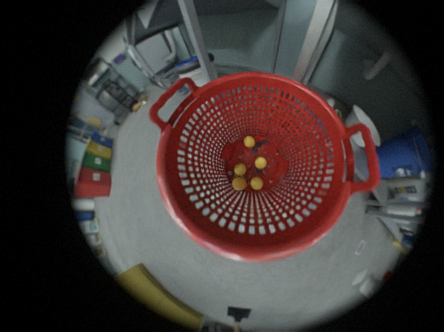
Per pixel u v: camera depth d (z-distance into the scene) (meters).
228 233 0.103
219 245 0.076
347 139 0.137
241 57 0.588
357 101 0.326
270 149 0.494
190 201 0.125
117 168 0.416
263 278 0.228
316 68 0.371
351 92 0.320
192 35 0.086
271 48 0.404
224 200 0.218
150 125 0.604
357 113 0.304
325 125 0.183
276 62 0.503
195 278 0.190
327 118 0.171
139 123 0.641
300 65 0.152
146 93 1.013
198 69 0.344
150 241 0.244
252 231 0.356
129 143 0.538
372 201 0.273
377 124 0.280
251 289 0.184
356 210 0.340
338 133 0.147
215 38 0.429
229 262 0.277
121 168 0.423
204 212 0.383
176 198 0.102
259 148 0.505
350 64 0.190
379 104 0.194
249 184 0.432
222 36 0.400
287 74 0.554
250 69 0.639
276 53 0.396
